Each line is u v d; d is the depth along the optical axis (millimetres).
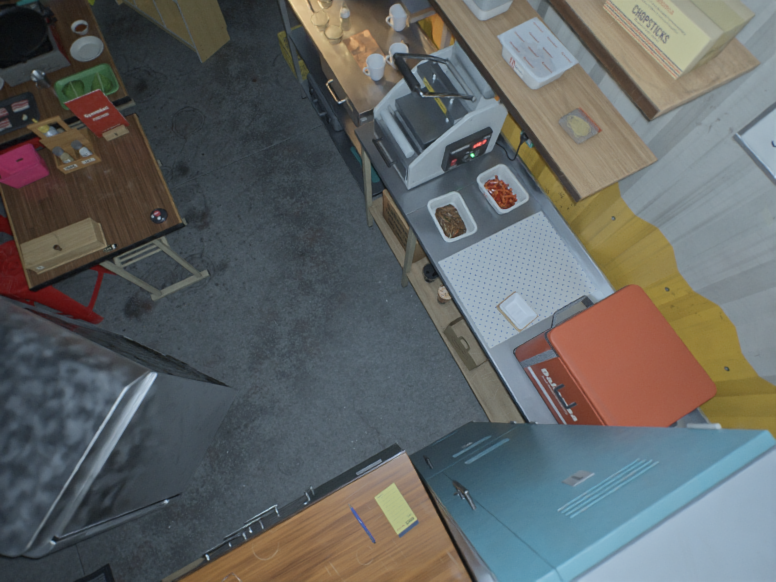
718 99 887
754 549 451
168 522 2055
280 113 2771
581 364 1109
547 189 1554
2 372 1303
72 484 1235
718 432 551
